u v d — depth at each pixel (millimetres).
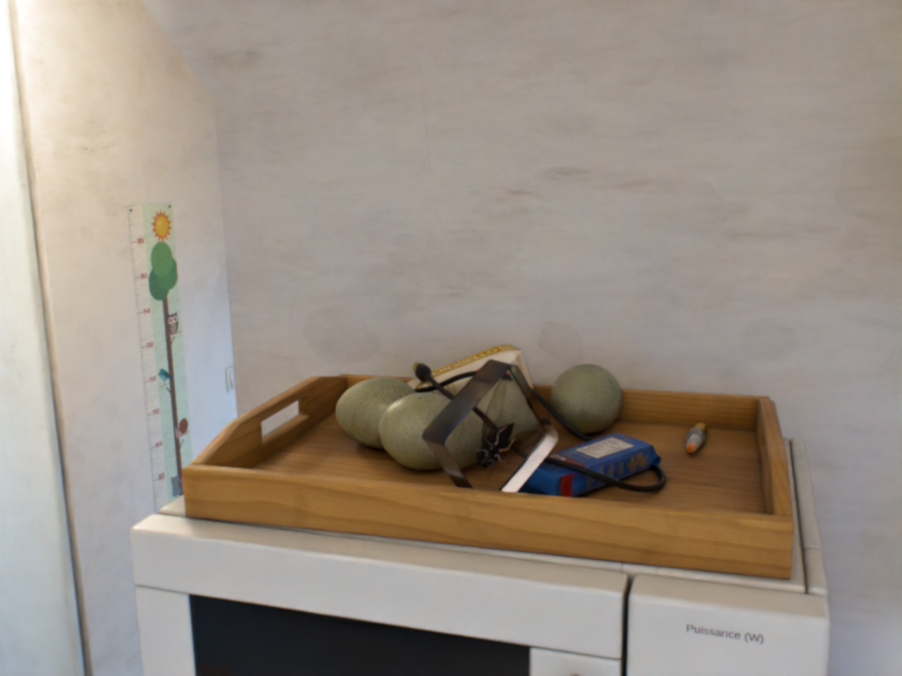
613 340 889
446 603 551
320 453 732
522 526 561
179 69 2673
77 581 2382
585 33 839
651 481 656
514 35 860
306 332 994
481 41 870
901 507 835
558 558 558
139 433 2573
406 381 857
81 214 2311
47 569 2318
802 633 486
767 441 615
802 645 487
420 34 888
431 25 883
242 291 1009
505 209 896
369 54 908
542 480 613
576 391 727
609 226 868
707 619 501
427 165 912
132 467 2551
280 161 963
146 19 2519
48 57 2179
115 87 2411
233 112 968
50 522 2286
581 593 522
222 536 602
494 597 540
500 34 863
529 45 857
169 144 2644
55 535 2290
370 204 940
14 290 2170
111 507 2473
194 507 627
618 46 832
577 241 880
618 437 681
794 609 493
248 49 948
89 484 2386
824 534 862
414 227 930
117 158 2431
